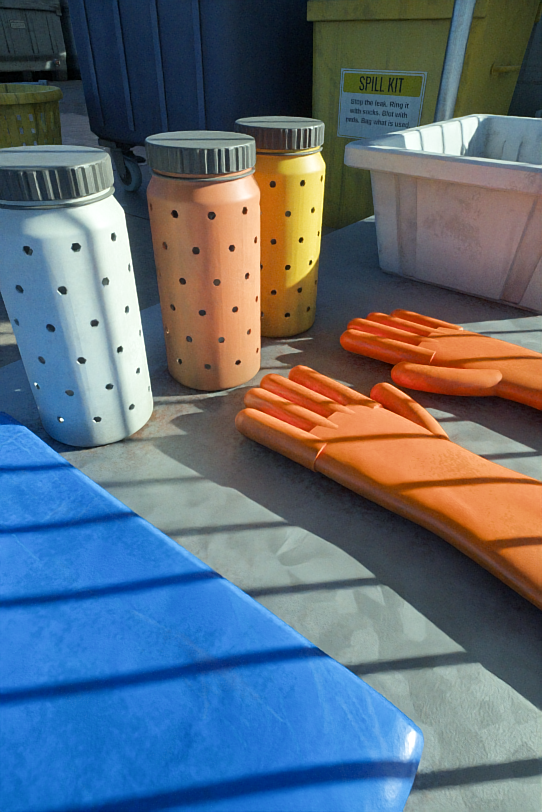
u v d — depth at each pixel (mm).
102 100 1859
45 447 382
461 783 233
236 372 481
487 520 325
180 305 439
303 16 1615
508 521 325
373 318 571
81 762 225
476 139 905
